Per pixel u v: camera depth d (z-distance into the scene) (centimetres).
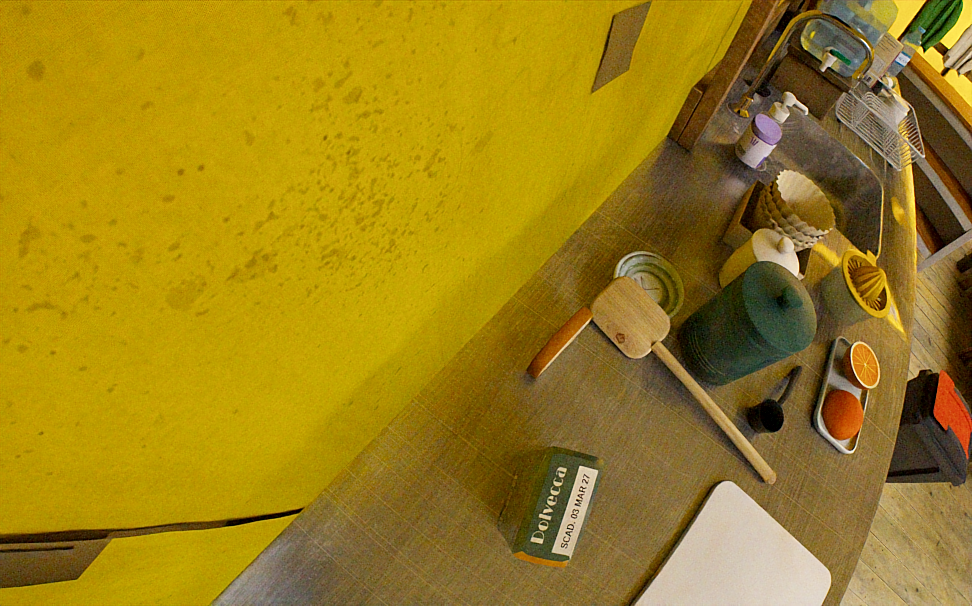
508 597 32.2
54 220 9.3
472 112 27.4
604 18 31.7
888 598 92.9
